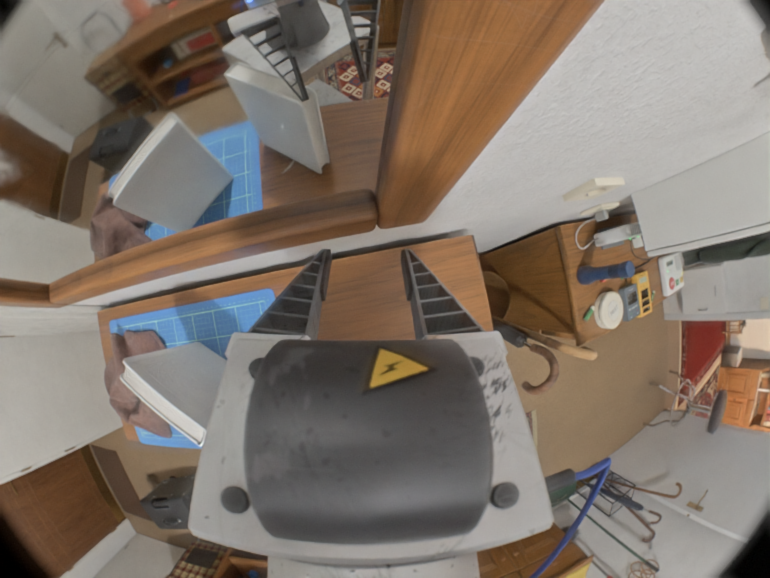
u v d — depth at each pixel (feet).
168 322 1.449
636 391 4.787
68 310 1.103
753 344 3.789
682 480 2.166
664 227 1.200
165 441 1.343
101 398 2.855
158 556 2.651
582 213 1.869
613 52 0.261
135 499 3.438
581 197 1.211
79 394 2.352
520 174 0.878
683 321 5.161
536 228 2.413
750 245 1.262
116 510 3.056
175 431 1.365
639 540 1.799
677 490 2.045
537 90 0.405
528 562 2.327
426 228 1.530
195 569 2.284
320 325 1.548
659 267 2.173
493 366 0.216
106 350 1.372
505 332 2.498
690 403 3.545
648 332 4.971
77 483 2.305
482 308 1.632
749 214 0.500
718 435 2.271
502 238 2.696
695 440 2.841
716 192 0.721
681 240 1.071
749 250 1.297
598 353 4.776
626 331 4.901
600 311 1.970
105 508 2.717
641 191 1.337
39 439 1.090
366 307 1.579
